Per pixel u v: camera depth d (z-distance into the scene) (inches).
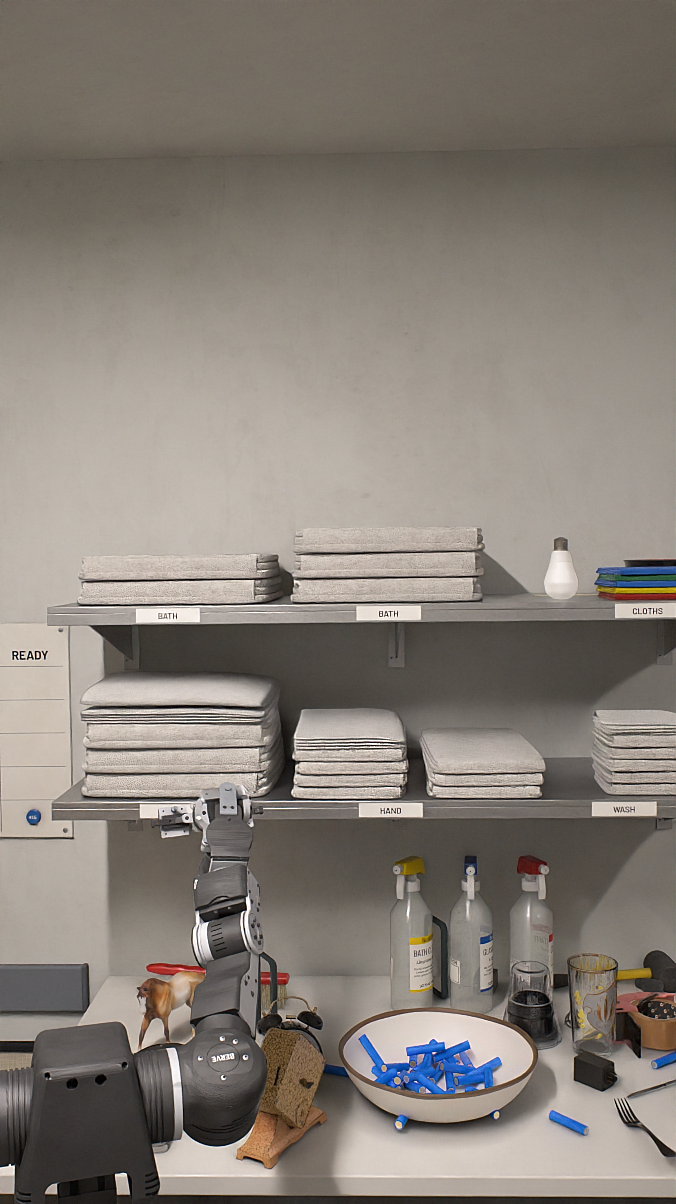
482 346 90.78
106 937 93.72
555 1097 71.42
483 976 84.11
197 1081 49.55
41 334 91.77
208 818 65.75
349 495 91.59
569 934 92.58
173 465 91.90
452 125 84.84
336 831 92.78
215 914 59.60
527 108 81.75
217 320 91.31
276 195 90.75
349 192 90.57
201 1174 63.06
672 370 90.42
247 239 90.96
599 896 92.38
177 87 77.34
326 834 92.82
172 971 86.84
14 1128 47.42
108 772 78.21
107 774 78.69
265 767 78.42
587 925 92.51
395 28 68.99
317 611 76.31
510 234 90.34
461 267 90.56
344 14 67.12
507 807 76.47
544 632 91.60
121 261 91.33
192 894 93.35
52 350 91.80
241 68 74.43
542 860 84.23
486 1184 62.51
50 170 91.19
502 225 90.33
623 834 92.11
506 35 70.11
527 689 91.84
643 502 90.93
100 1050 49.13
